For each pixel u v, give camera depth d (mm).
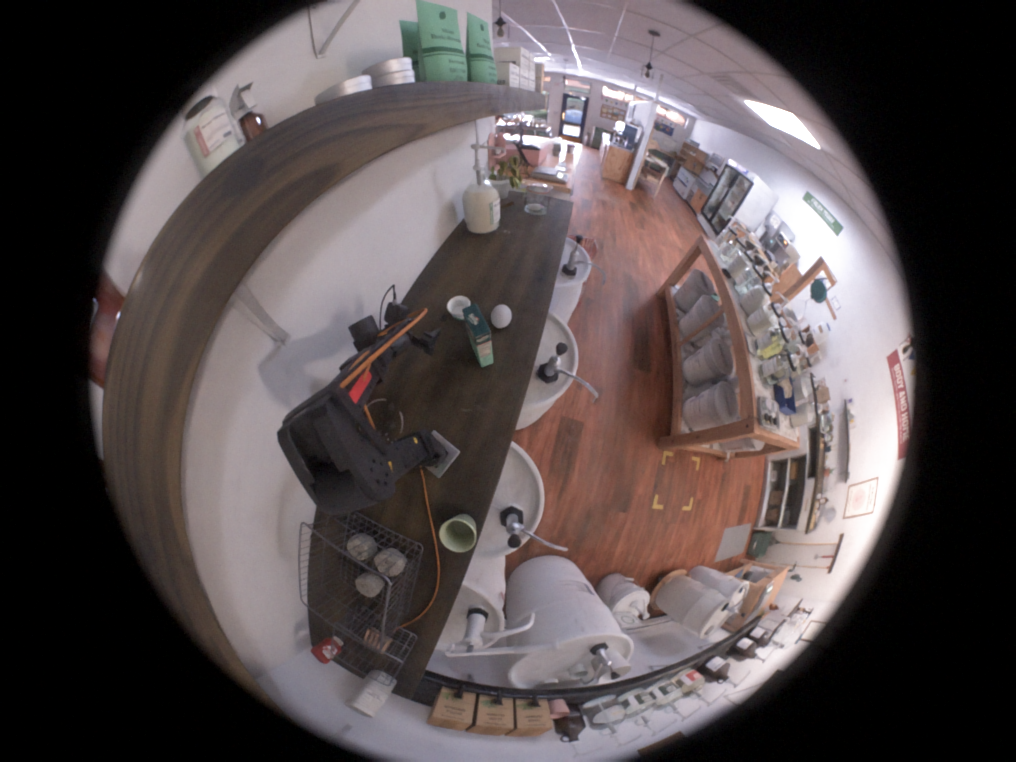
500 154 872
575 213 2630
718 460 1336
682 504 1234
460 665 405
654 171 4512
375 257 526
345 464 152
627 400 1604
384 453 213
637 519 1238
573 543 1209
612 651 293
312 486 153
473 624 375
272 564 210
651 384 1649
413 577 396
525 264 785
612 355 1755
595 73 1706
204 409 133
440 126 179
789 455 829
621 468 1406
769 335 619
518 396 594
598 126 4158
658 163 2408
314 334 407
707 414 1039
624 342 1803
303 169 75
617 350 1773
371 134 108
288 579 243
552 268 777
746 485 1169
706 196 2543
